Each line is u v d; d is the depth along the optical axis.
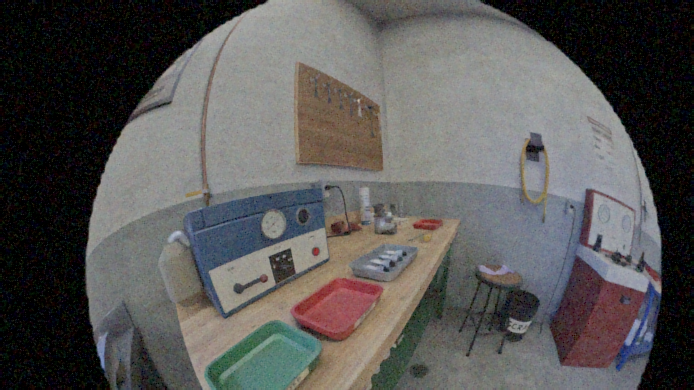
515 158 1.026
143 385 0.186
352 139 1.036
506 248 1.343
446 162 1.331
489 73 0.761
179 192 0.358
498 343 1.254
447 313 1.709
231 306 0.333
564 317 1.017
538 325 1.323
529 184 1.048
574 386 0.645
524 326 1.138
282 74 0.498
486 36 0.494
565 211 0.931
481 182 1.255
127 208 0.186
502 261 1.400
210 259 0.281
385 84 1.219
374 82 1.096
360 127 1.073
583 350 0.717
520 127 0.886
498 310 1.565
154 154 0.219
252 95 0.444
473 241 1.480
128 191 0.171
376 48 0.957
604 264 0.563
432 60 0.912
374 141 1.254
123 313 0.189
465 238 1.507
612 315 0.527
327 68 0.685
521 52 0.429
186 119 0.268
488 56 0.653
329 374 0.221
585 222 0.794
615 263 0.500
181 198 0.371
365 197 1.106
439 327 1.540
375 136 1.251
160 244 0.334
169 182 0.313
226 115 0.399
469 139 1.152
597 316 0.618
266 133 0.581
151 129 0.155
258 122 0.528
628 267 0.454
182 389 0.376
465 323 1.544
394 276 0.454
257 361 0.228
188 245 0.306
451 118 1.138
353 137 1.039
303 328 0.309
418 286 0.427
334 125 0.872
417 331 1.290
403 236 0.869
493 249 1.409
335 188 1.044
